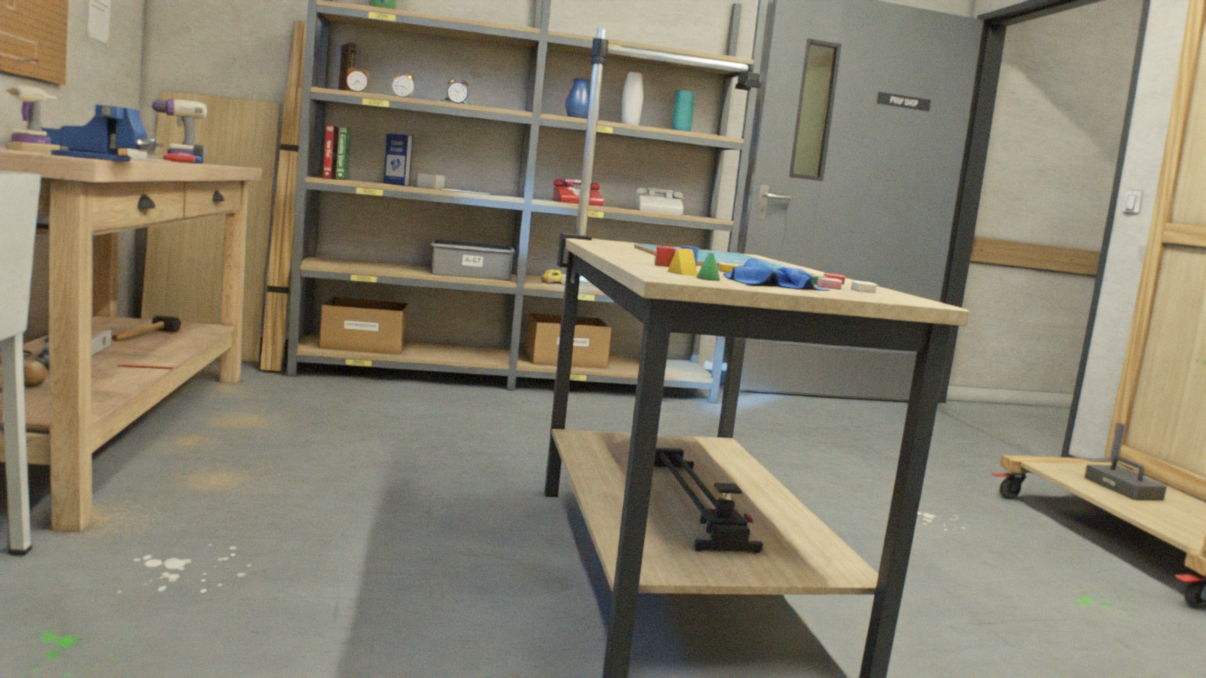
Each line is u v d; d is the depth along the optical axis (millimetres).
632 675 1678
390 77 3993
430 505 2445
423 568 2043
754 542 1801
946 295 4579
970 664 1846
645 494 1520
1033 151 4643
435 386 3848
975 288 4729
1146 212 3195
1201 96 2892
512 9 4034
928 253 4475
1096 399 3388
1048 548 2608
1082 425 3455
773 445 3476
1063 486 2801
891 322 1555
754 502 2116
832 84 4221
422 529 2271
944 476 3283
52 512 1984
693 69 4193
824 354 4471
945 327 1566
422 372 4094
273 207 4005
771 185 4258
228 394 3341
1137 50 3271
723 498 1824
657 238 4358
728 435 2687
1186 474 2830
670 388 4337
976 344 4793
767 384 4444
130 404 2353
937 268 4500
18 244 1687
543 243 4261
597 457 2345
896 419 4180
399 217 4116
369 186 3652
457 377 4070
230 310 3459
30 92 2405
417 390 3740
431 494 2531
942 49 4288
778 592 1650
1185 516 2561
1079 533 2774
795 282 1604
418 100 3623
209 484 2404
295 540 2112
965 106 4365
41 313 3015
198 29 3806
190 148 3097
